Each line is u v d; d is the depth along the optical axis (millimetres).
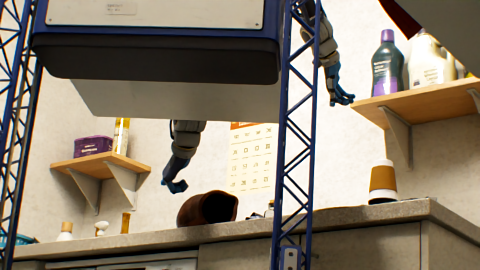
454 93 2275
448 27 858
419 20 849
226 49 1372
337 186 2634
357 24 2791
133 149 3300
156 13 1397
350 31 2801
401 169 2507
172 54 1400
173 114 1824
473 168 2357
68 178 3331
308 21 2224
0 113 3104
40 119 3260
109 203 3288
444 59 2384
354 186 2594
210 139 3051
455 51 910
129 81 1664
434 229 1669
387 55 2500
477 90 2243
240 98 1708
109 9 1407
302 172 2739
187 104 1761
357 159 2619
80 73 1504
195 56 1401
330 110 2748
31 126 1476
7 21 3198
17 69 1392
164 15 1395
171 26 1386
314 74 1345
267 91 1663
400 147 2458
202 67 1442
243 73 1454
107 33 1396
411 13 836
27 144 1463
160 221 3078
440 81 2354
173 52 1392
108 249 2183
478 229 1827
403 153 2468
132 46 1387
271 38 1371
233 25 1377
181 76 1486
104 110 1830
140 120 3329
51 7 1419
